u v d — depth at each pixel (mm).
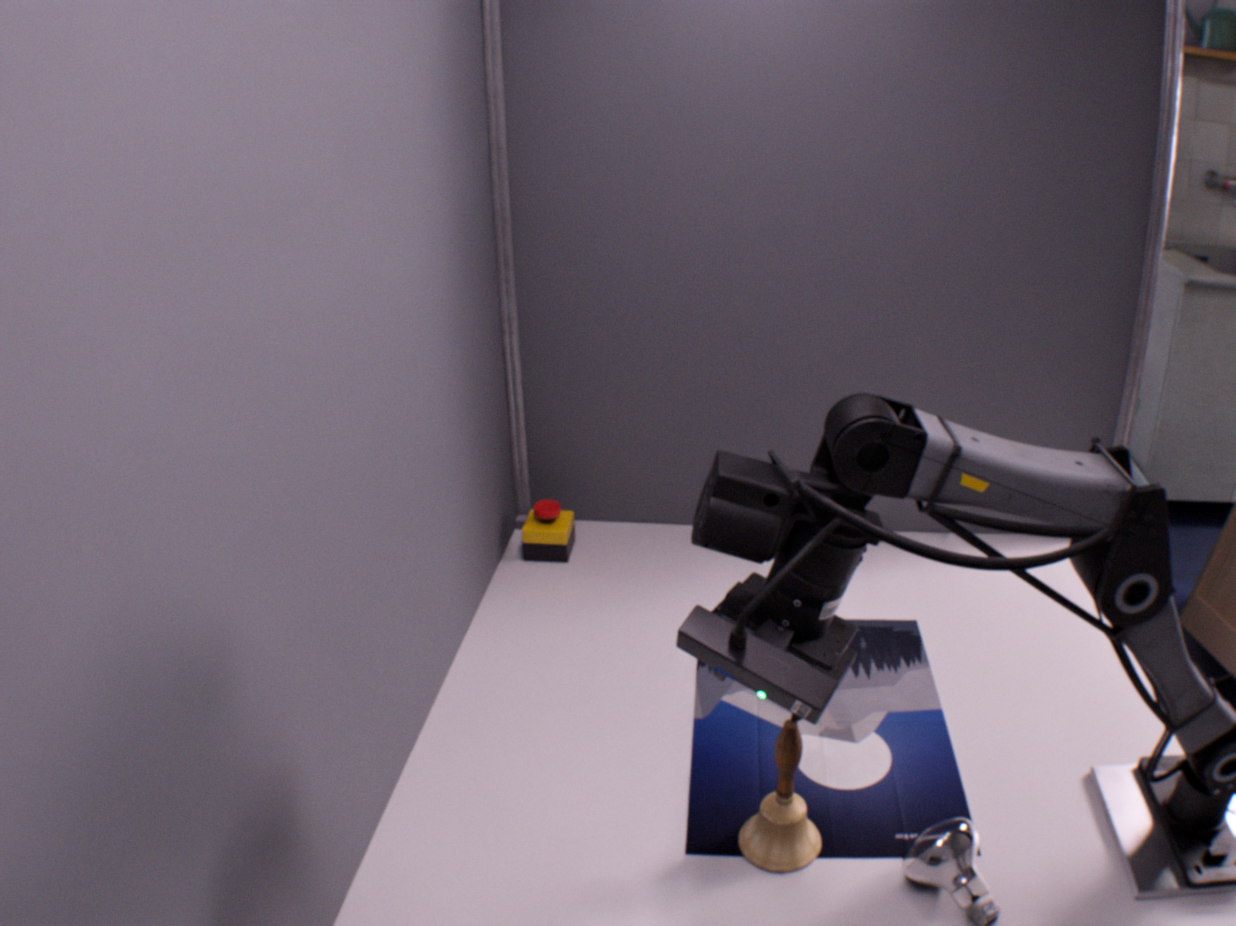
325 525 773
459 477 1160
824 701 641
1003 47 1098
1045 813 859
